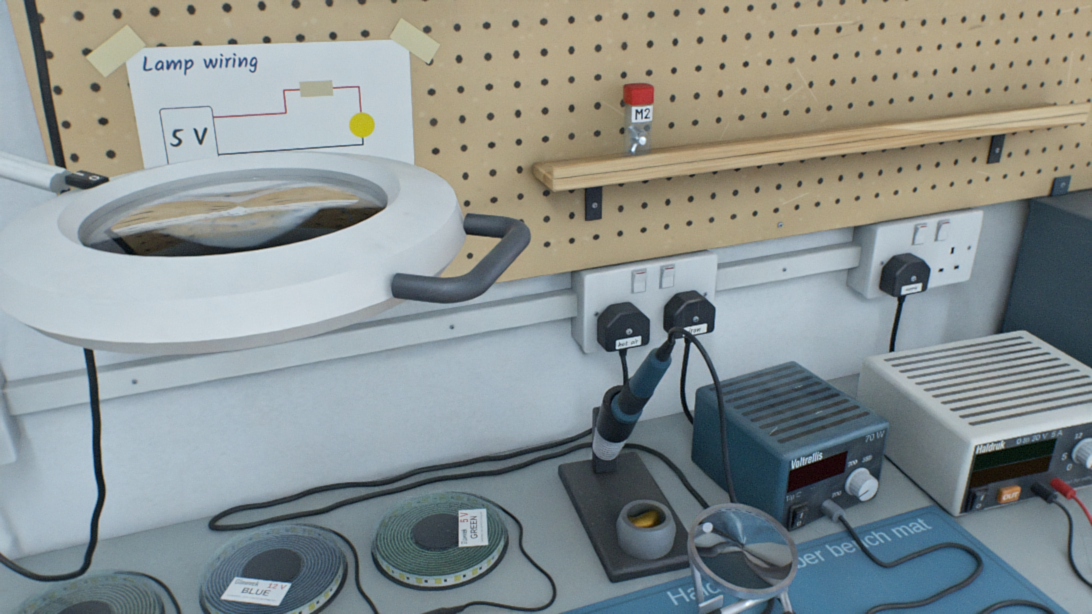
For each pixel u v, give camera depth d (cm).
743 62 83.0
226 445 83.7
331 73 70.6
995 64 93.5
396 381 87.3
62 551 80.3
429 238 35.5
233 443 83.9
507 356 90.6
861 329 106.4
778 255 96.5
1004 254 109.7
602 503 83.2
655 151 82.3
